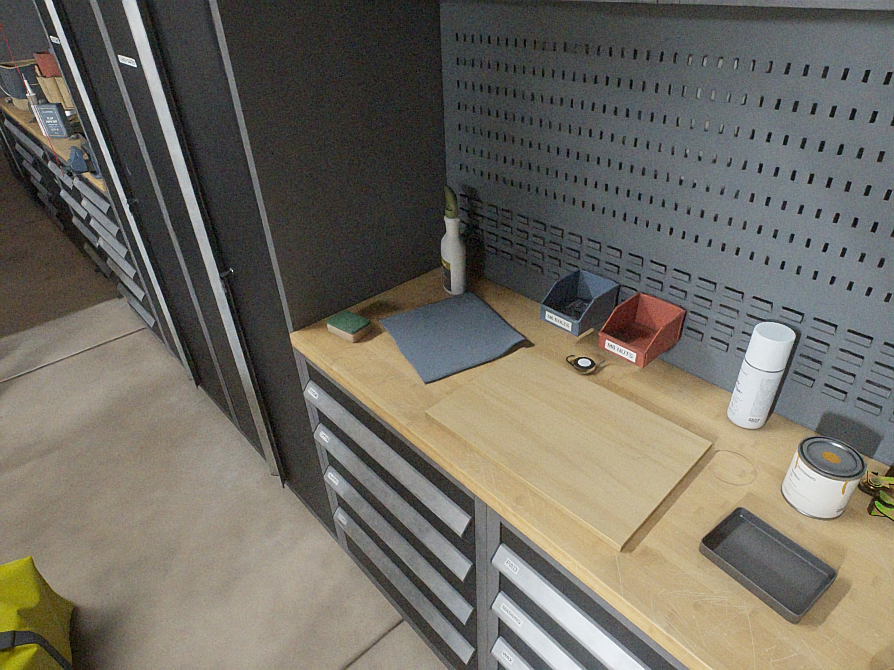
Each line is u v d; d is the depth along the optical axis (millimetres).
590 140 1150
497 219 1448
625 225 1170
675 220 1082
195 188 1469
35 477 2313
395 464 1211
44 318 3362
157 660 1687
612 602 818
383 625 1749
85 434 2514
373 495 1451
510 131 1297
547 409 1104
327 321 1369
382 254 1489
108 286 3666
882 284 869
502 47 1219
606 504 912
